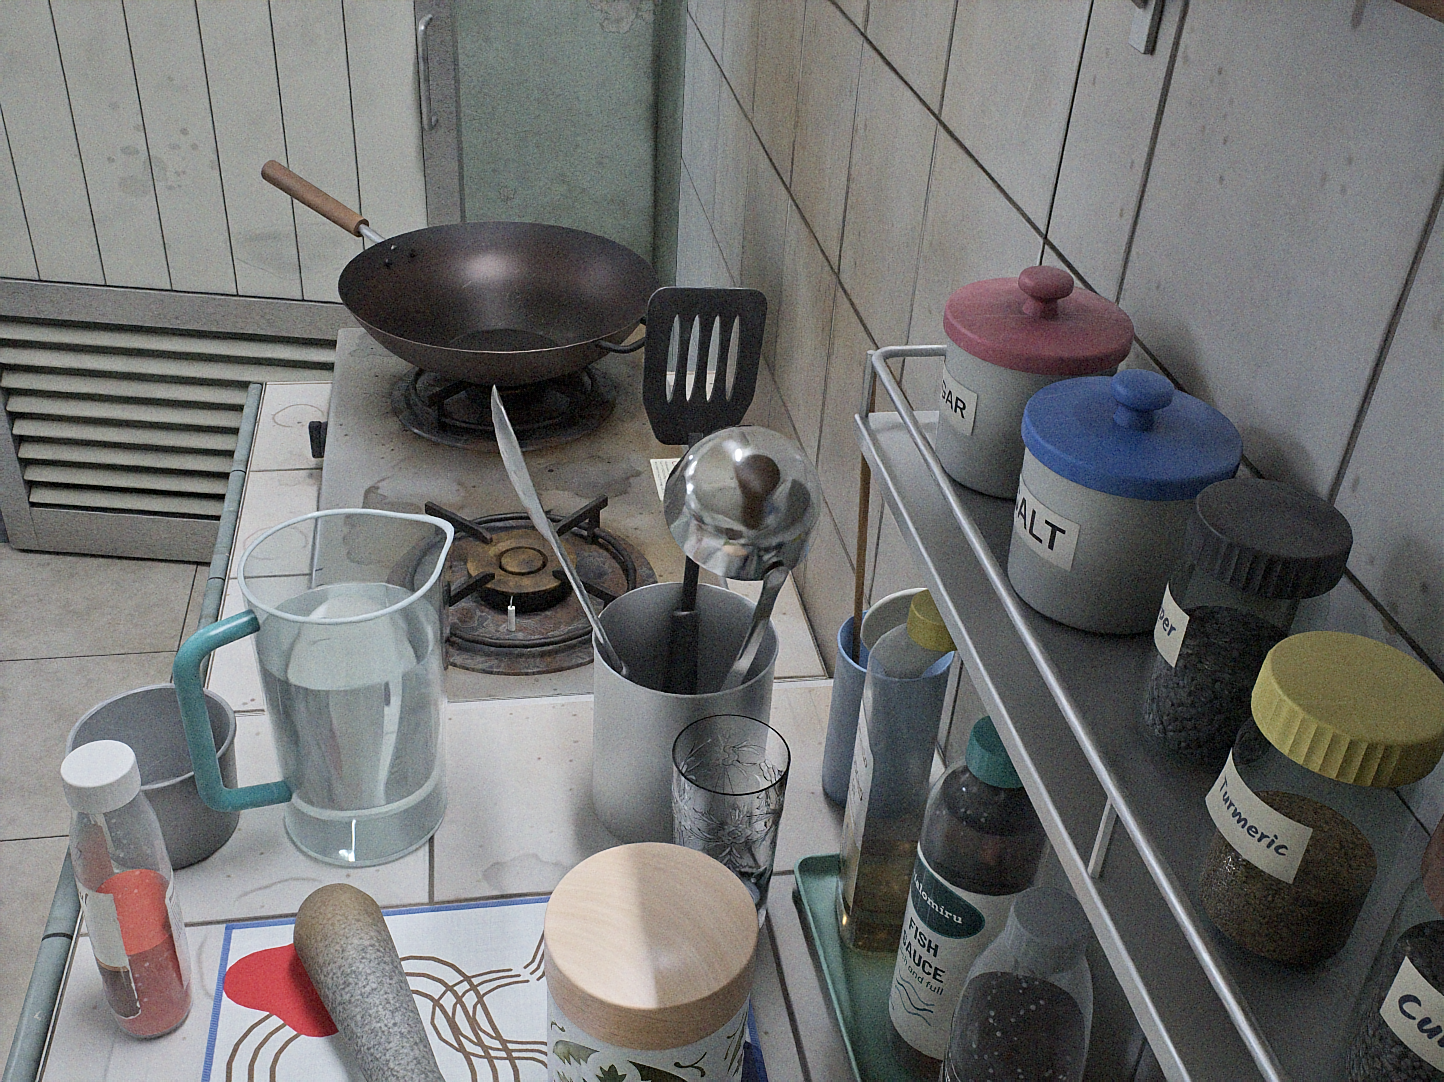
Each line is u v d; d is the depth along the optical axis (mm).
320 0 1990
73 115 2098
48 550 2523
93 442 2491
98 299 2250
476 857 904
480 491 1374
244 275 2223
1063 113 766
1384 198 506
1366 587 526
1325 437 546
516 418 1486
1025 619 521
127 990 755
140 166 2135
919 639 742
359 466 1399
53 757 2121
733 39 1644
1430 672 414
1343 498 537
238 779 950
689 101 1966
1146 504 540
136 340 2296
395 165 2115
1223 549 470
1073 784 506
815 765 991
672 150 2192
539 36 2232
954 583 604
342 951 780
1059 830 489
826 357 1287
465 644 1178
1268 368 583
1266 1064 370
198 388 2347
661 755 864
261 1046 781
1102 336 628
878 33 1089
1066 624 581
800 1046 801
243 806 855
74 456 2419
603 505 1299
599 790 920
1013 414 634
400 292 1525
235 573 1408
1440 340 481
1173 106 650
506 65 2248
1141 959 443
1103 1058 771
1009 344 618
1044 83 789
